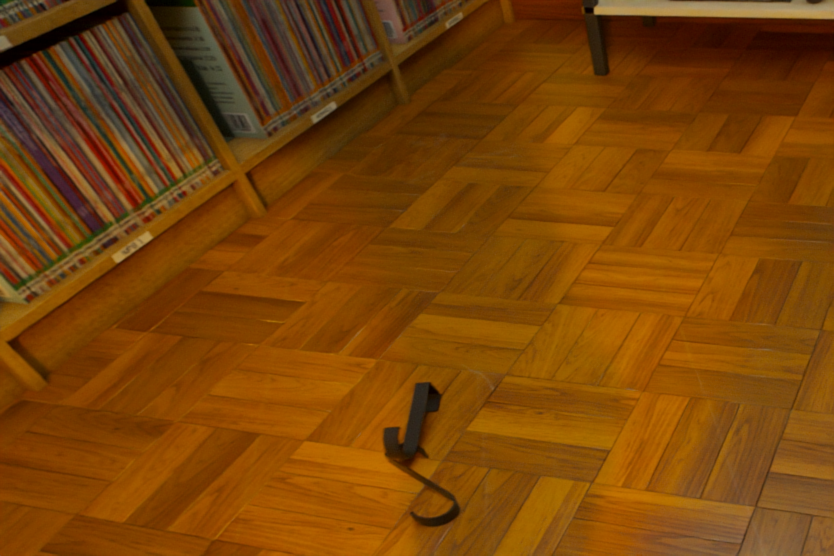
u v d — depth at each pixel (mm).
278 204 1749
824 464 1128
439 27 2124
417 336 1392
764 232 1549
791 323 1351
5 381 1322
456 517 1105
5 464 1236
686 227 1579
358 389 1305
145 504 1159
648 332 1359
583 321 1391
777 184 1671
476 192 1730
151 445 1245
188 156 1543
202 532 1115
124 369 1381
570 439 1195
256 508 1140
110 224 1433
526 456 1177
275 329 1434
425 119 2002
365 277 1530
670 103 1976
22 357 1339
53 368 1390
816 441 1160
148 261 1514
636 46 2245
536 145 1865
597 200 1674
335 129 1886
